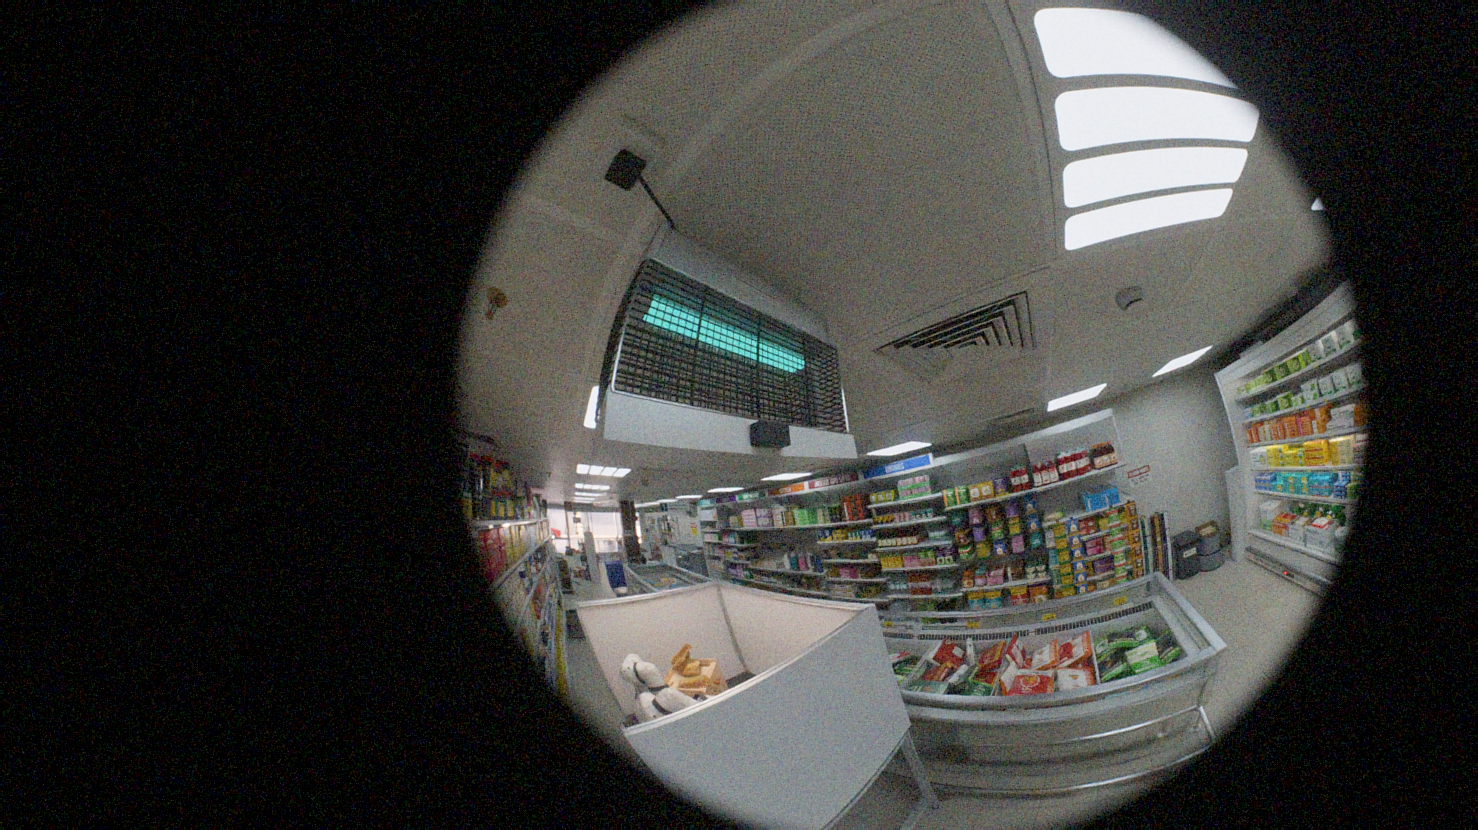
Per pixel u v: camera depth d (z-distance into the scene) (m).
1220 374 1.797
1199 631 0.539
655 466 0.271
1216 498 2.026
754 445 0.280
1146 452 2.594
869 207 0.379
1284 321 1.042
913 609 3.353
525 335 0.240
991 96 0.209
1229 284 0.655
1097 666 0.912
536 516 1.404
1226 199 0.271
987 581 2.760
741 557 4.492
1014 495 2.744
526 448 0.679
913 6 0.083
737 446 0.265
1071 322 0.894
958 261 0.542
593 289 0.293
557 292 0.237
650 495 3.953
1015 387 1.583
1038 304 0.736
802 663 0.504
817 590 3.667
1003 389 1.572
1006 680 1.001
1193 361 2.030
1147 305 0.820
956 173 0.337
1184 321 1.008
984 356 1.056
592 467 1.360
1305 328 0.558
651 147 0.143
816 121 0.221
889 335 0.772
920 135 0.268
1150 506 2.453
